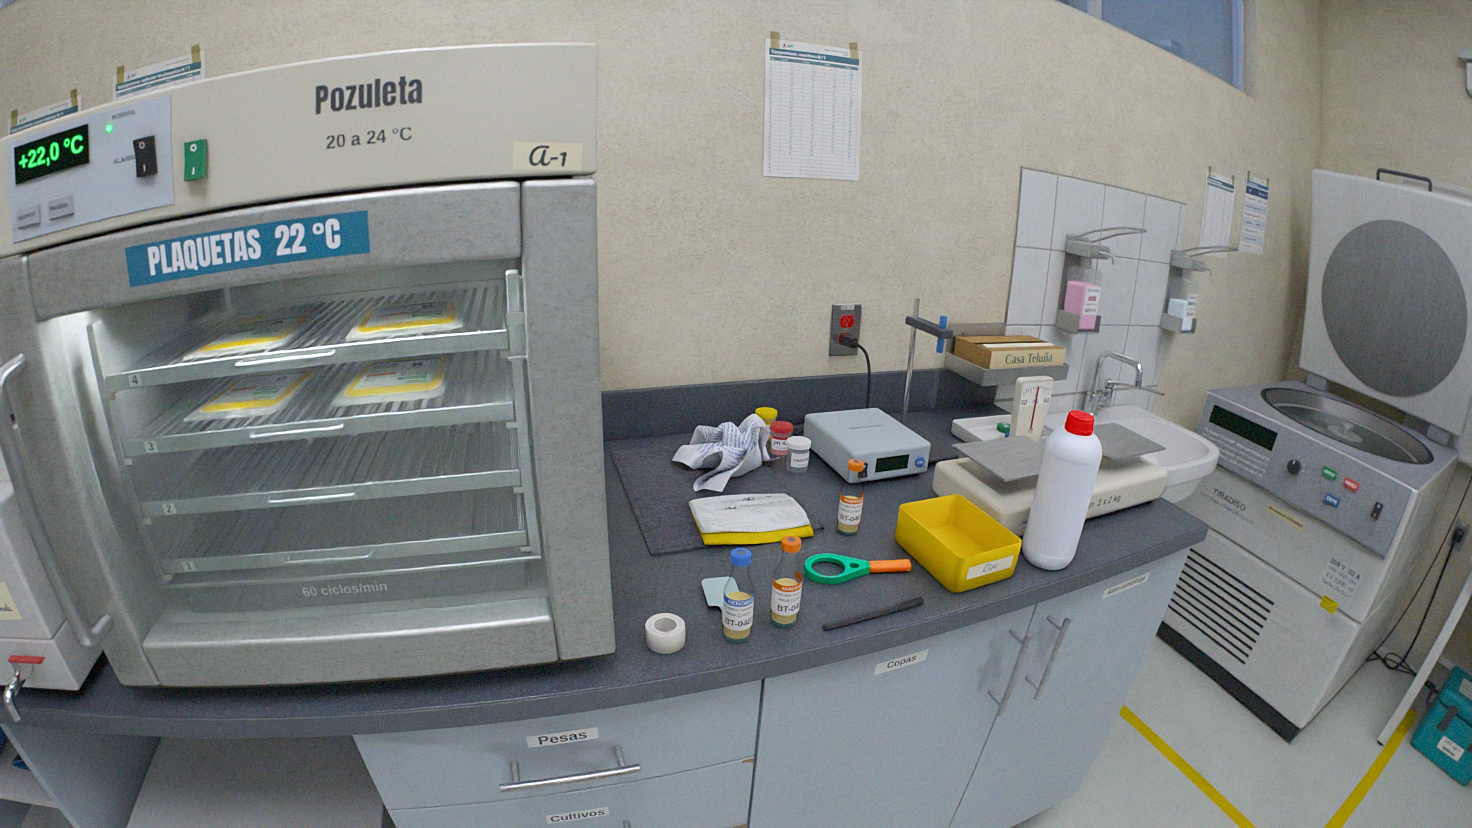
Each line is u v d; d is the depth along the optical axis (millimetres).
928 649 833
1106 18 2713
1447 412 1270
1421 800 950
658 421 1315
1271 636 1476
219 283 420
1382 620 1377
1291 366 2110
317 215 430
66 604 399
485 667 621
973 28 1212
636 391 1278
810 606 804
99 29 690
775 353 1359
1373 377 1574
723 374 1341
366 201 440
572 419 557
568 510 586
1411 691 1136
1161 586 1018
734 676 707
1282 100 1603
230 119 381
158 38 752
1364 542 1154
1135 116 1424
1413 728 1214
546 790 726
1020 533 932
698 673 690
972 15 1200
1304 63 1587
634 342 1259
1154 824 1237
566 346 532
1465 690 1017
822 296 1344
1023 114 1325
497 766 689
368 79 409
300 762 886
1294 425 1442
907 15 1164
